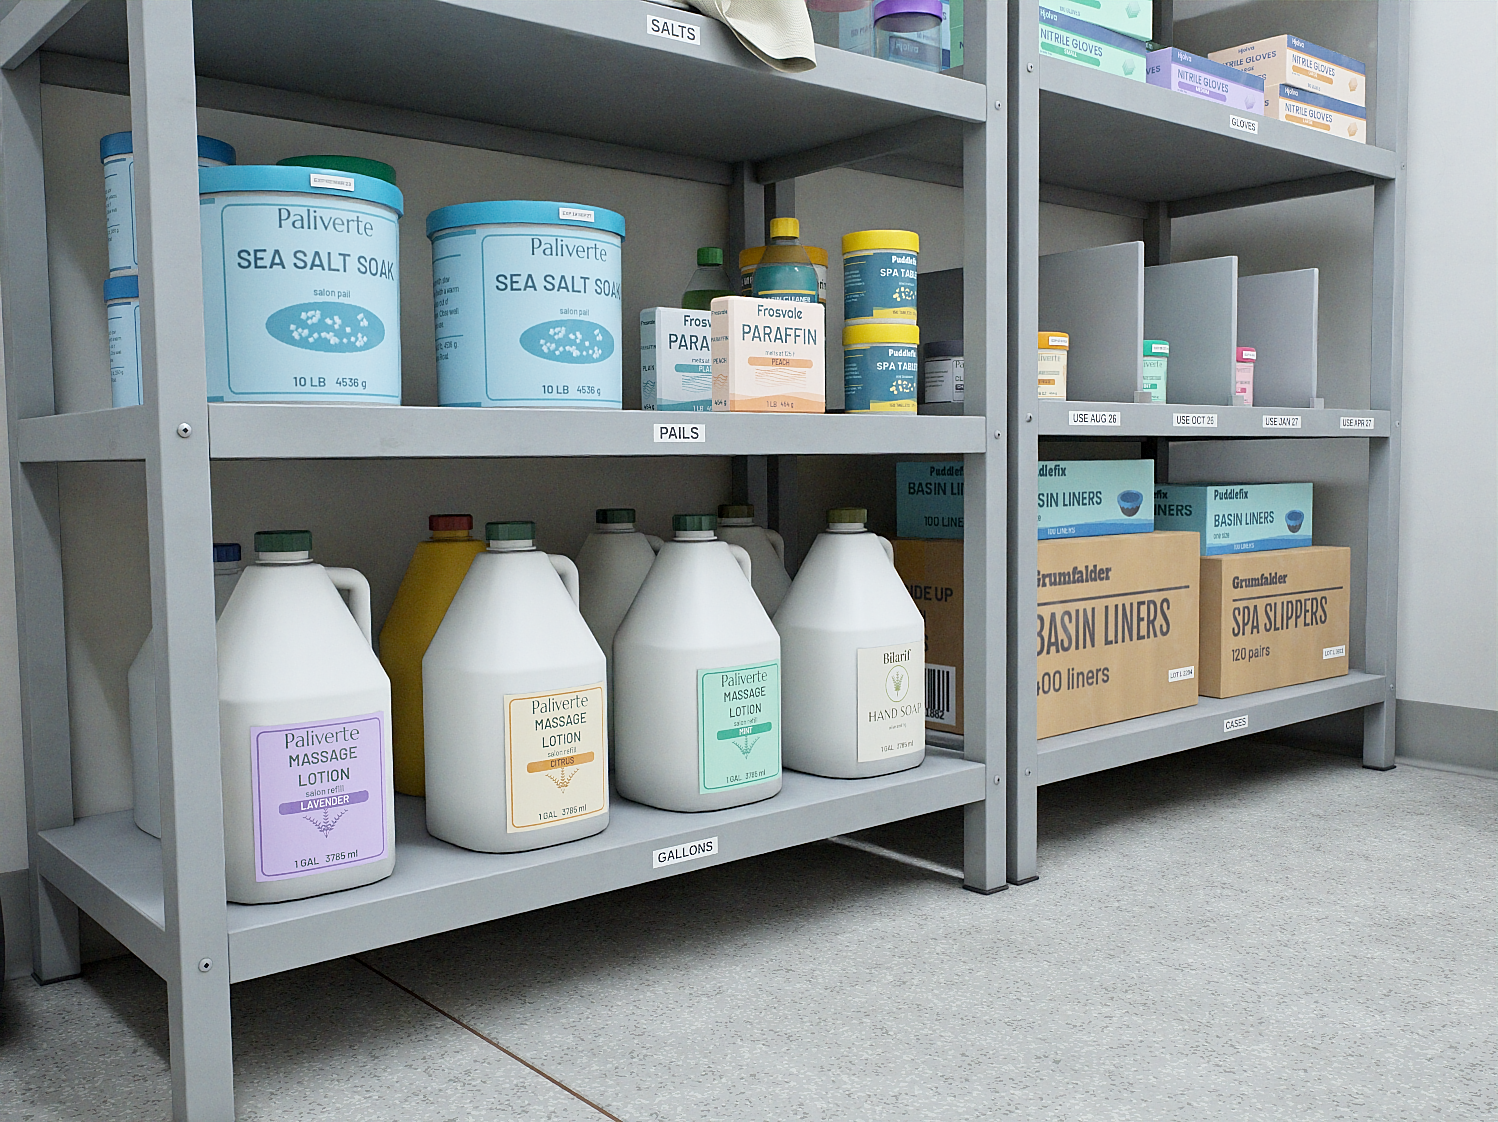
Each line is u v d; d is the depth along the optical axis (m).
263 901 1.104
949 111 1.498
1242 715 1.926
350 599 1.202
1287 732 2.404
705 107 1.571
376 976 1.364
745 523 1.744
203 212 1.118
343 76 1.430
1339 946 1.417
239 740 1.091
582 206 1.286
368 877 1.150
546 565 1.294
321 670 1.124
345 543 1.580
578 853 1.242
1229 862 1.714
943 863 1.723
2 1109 1.089
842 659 1.506
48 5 1.154
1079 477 1.831
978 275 1.556
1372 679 2.161
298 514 1.543
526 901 1.206
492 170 1.676
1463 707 2.179
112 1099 1.104
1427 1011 1.249
